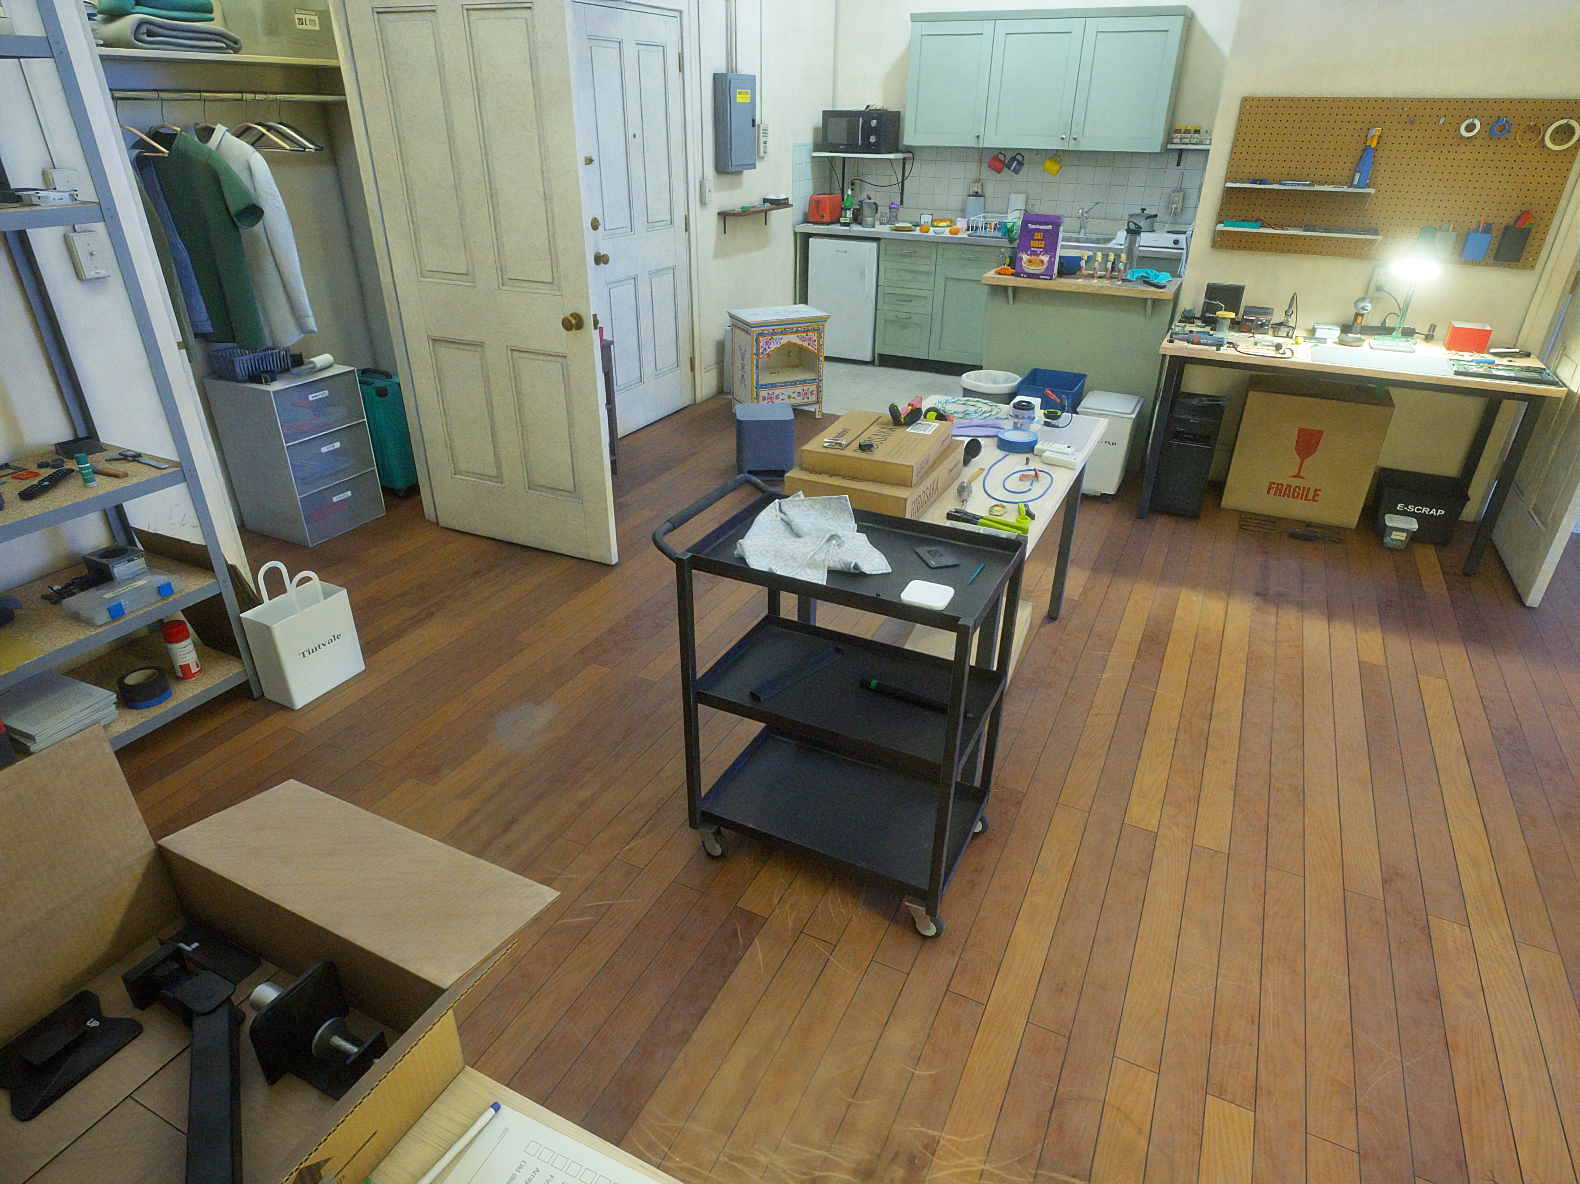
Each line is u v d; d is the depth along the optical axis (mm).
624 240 4743
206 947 1098
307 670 2807
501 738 2689
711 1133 1664
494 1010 1884
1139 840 2343
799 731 1970
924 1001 1914
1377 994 1942
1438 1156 1642
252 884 1036
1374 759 2648
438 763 2584
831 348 6632
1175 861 2279
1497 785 2551
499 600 3432
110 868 1049
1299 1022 1880
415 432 3872
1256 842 2342
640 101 4638
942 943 2047
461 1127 918
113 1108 925
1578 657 3159
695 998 1914
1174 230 5627
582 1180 873
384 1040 941
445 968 942
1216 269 4244
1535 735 2759
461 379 3604
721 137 5263
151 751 2617
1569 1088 1759
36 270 2461
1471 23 3526
